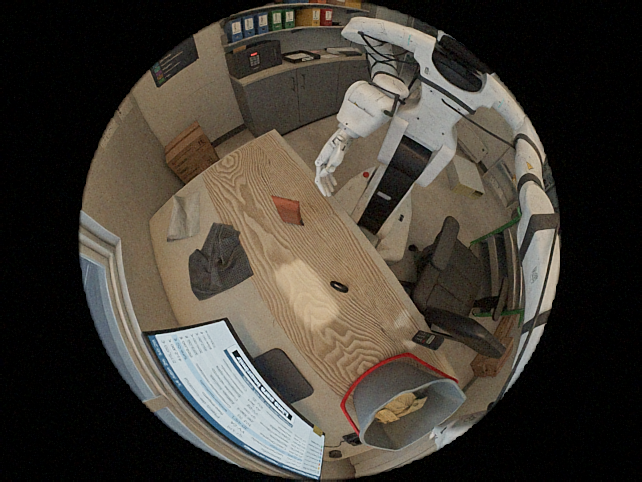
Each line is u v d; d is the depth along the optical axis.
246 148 0.759
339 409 0.474
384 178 0.648
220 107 1.300
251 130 1.584
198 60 0.580
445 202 1.553
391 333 0.561
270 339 0.553
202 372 0.239
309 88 1.279
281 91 1.170
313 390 0.493
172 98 0.784
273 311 0.578
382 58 0.337
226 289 0.581
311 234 0.651
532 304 0.067
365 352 0.543
